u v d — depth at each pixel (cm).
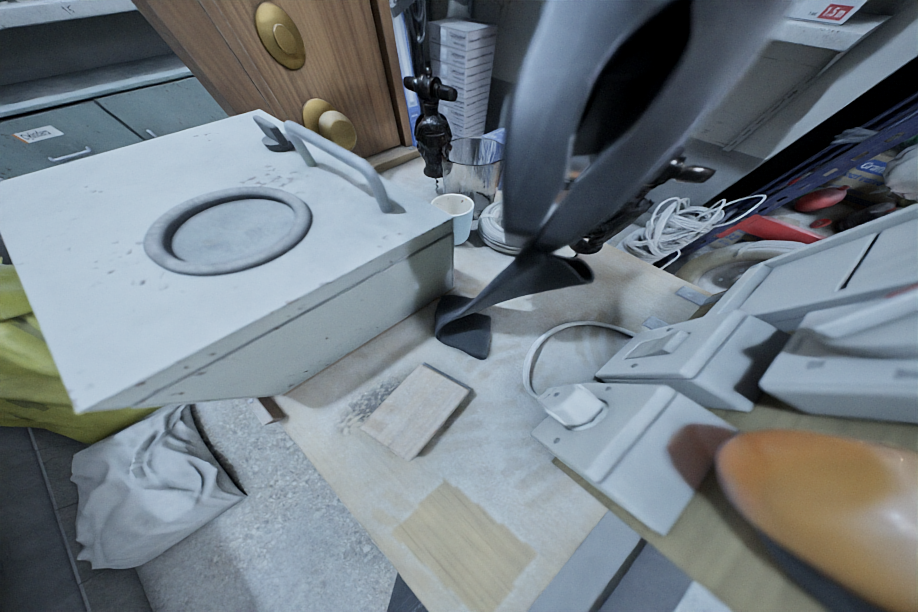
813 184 68.4
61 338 11.8
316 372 23.2
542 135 7.5
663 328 19.6
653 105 6.4
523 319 26.1
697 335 15.1
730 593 7.3
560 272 12.7
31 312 72.0
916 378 7.1
